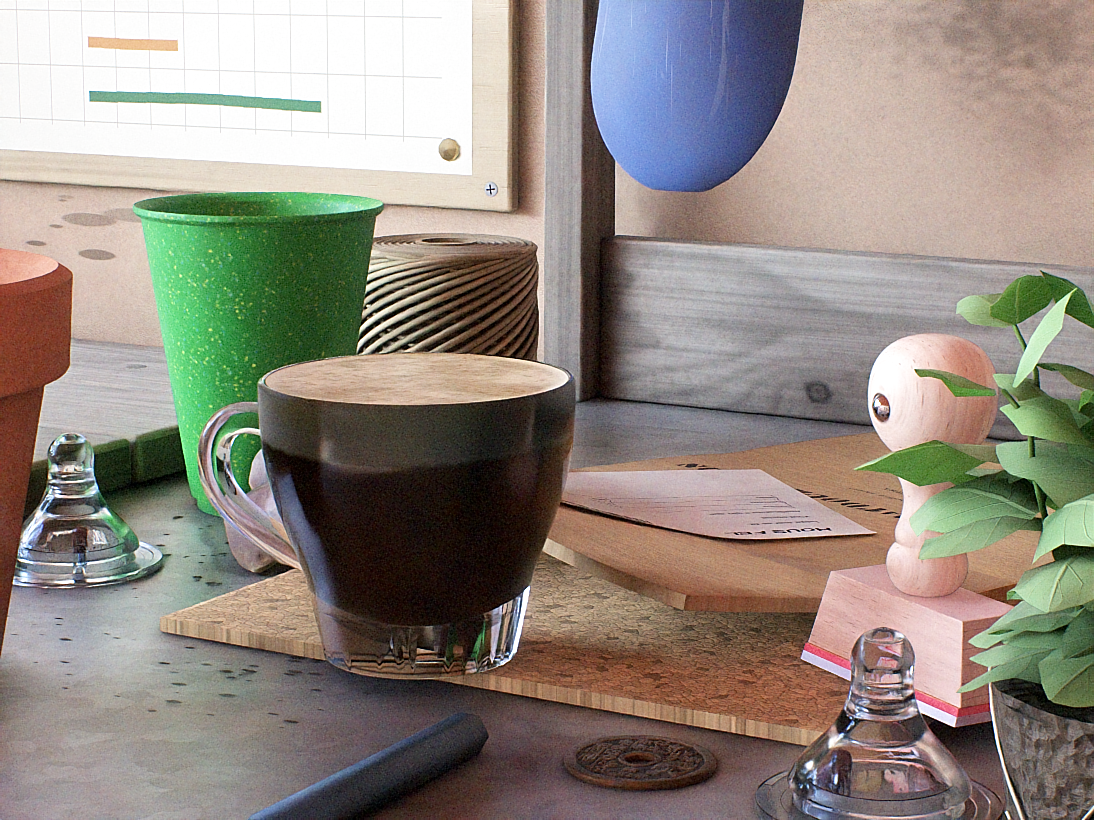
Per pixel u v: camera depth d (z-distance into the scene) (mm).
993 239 987
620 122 922
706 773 560
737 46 895
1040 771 451
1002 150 979
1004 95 975
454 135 1095
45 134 1213
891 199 1006
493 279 901
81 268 1227
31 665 648
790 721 589
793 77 1019
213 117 1160
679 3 899
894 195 1005
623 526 727
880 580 623
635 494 822
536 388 618
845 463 890
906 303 972
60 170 1212
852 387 989
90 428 872
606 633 665
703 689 615
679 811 540
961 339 599
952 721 584
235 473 811
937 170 994
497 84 1080
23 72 1214
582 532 696
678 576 654
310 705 615
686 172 911
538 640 658
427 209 1119
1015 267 947
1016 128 975
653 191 1060
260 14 1137
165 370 995
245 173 1156
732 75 896
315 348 804
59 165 1212
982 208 987
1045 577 418
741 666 635
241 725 599
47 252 1237
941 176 994
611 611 688
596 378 1046
